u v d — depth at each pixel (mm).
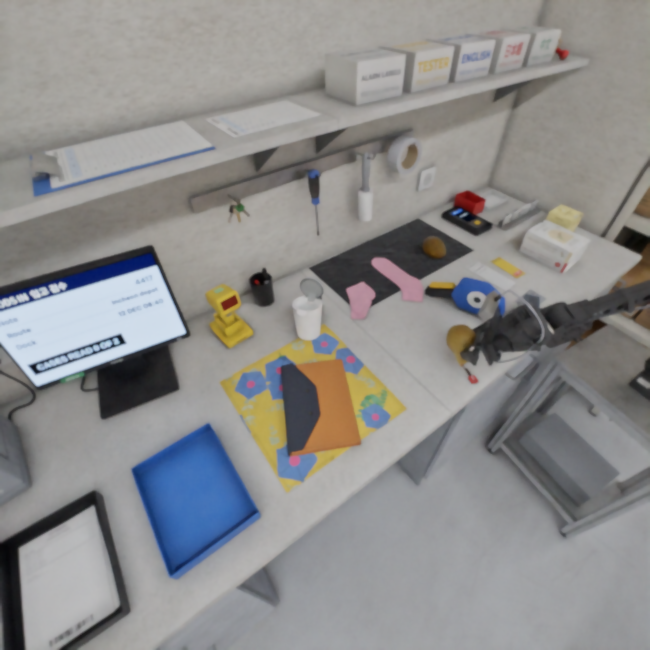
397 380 941
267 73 818
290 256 1215
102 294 743
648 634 1210
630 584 1316
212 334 1070
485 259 1296
